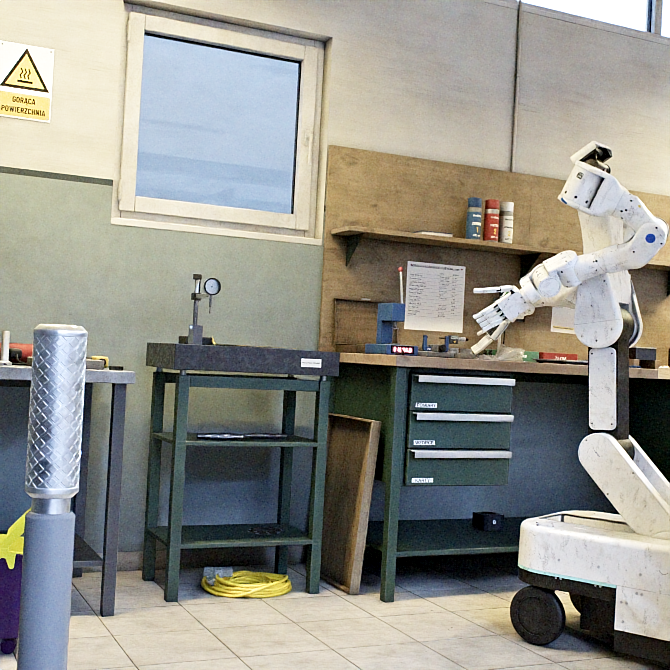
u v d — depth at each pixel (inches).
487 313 128.78
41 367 45.90
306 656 114.10
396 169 170.29
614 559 117.02
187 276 156.30
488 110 179.77
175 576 135.38
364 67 169.11
